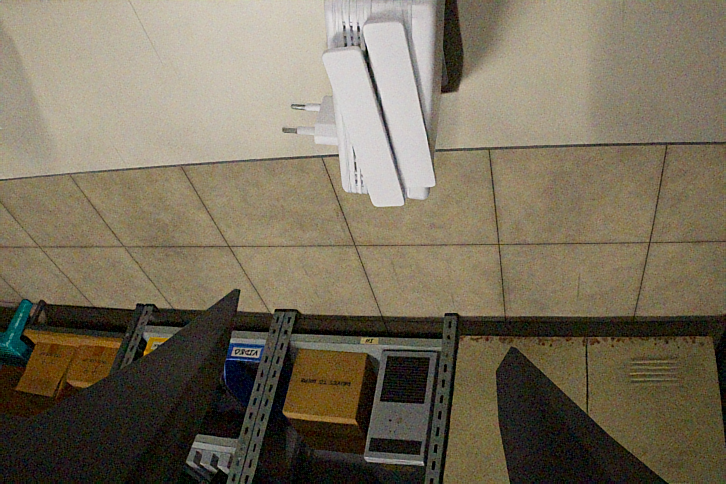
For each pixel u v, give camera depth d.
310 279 1.933
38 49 0.378
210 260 1.956
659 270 1.592
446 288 1.838
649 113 0.333
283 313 2.098
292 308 2.095
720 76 0.302
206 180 1.649
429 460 1.651
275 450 2.268
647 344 1.688
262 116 0.394
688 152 1.264
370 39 0.235
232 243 1.859
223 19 0.340
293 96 0.376
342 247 1.772
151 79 0.385
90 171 0.473
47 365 2.298
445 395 1.765
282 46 0.348
